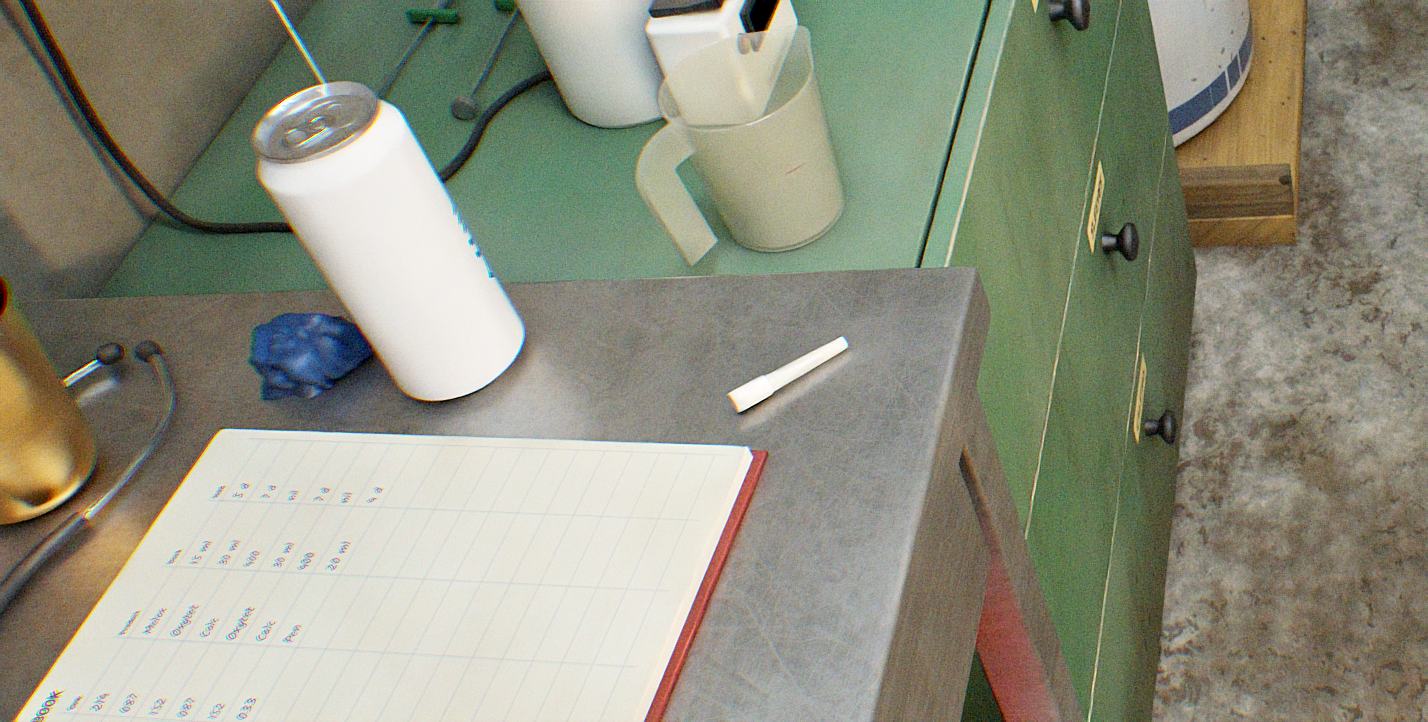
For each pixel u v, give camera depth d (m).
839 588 0.763
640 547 0.776
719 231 1.068
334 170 0.770
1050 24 1.328
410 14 1.269
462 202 1.118
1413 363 2.003
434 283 0.825
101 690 0.751
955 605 0.901
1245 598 1.793
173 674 0.753
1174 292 1.881
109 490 0.845
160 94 1.155
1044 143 1.291
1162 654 1.755
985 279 1.109
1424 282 2.096
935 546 0.810
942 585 0.879
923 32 1.198
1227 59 2.218
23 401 0.805
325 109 0.796
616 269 1.053
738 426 0.840
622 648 0.736
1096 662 1.402
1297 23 2.422
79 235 1.081
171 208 1.112
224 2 1.220
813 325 0.885
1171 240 1.876
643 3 1.107
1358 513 1.856
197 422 0.884
